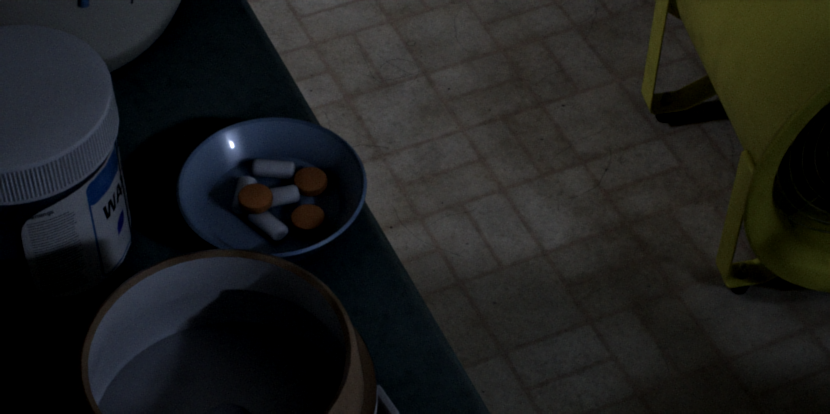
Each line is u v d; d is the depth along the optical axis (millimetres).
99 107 641
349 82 1957
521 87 1956
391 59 1984
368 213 732
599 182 1858
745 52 1592
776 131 1537
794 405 1662
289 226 715
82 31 743
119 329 616
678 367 1691
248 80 783
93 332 590
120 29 755
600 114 1929
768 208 1565
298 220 711
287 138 740
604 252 1791
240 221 716
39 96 644
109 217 676
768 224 1580
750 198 1535
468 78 1965
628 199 1842
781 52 1542
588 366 1690
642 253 1790
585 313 1735
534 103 1939
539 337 1713
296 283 614
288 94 778
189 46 798
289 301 637
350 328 592
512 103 1938
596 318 1731
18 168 620
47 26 733
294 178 727
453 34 2015
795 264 1636
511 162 1876
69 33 740
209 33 804
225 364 638
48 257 663
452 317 1729
